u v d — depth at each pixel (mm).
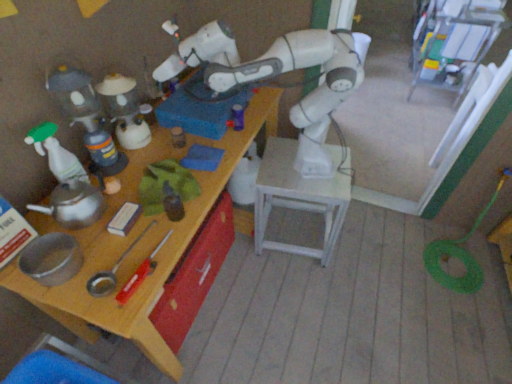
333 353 1548
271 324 1636
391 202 2273
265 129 2133
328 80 967
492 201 1763
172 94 1495
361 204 2255
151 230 1059
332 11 1479
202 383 1438
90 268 952
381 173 2497
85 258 975
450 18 2639
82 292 898
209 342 1562
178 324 1417
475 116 1634
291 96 1882
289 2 1516
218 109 1416
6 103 955
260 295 1746
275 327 1626
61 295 891
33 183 1104
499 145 1657
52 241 953
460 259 1947
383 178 2457
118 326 836
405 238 2057
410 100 3334
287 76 1798
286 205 2062
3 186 1011
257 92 1661
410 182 2437
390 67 3893
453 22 2654
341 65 940
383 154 2668
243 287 1775
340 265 1898
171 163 1221
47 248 956
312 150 1416
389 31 4800
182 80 1805
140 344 1012
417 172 2522
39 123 1068
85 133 1140
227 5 1628
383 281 1833
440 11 2638
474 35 2601
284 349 1552
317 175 1491
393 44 4433
